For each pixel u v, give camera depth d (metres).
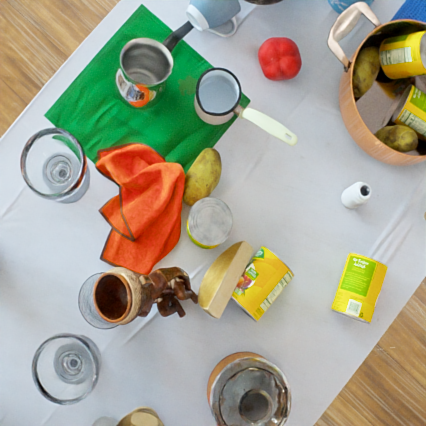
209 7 1.201
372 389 1.979
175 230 1.218
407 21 1.183
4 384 1.188
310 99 1.274
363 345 1.231
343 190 1.259
